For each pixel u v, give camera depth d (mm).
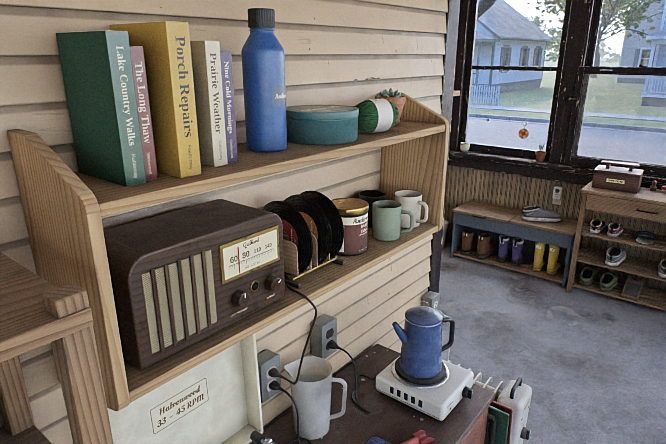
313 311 1468
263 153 995
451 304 3736
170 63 742
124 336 799
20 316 538
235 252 896
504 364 3018
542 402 2690
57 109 806
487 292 3925
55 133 807
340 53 1321
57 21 780
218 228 869
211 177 803
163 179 790
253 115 982
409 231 1370
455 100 4566
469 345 3213
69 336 548
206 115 852
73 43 737
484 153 4554
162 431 1060
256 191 1188
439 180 1460
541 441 2420
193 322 856
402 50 1552
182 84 764
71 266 721
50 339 528
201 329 874
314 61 1257
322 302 1497
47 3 759
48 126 798
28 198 760
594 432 2478
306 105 1208
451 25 1761
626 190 3594
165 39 732
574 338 3295
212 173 830
